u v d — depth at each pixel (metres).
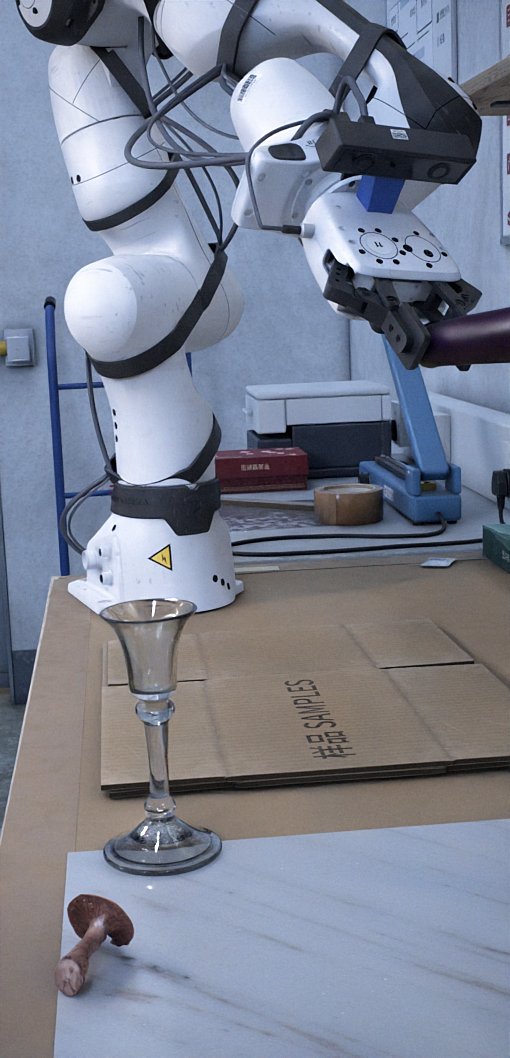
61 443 3.508
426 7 2.677
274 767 0.948
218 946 0.714
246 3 1.213
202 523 1.466
